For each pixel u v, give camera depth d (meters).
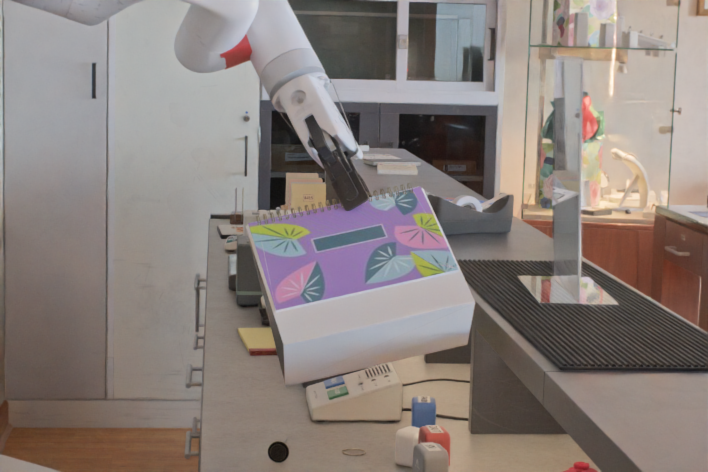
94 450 5.150
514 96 6.054
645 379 1.506
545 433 2.146
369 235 1.759
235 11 1.783
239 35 1.822
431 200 2.602
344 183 1.792
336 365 1.720
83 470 4.911
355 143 1.832
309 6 5.906
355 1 5.919
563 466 1.986
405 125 5.715
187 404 5.463
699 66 6.108
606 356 1.593
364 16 5.932
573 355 1.588
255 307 3.091
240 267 3.076
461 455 2.026
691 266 4.384
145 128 5.318
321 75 1.842
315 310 1.681
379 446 2.059
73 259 5.357
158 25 5.274
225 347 2.686
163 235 5.375
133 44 5.275
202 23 1.804
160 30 5.277
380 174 3.723
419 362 2.605
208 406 2.255
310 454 2.010
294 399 2.314
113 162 5.323
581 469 1.832
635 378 1.509
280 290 1.701
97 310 5.390
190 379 2.752
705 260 4.260
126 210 5.351
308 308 1.683
